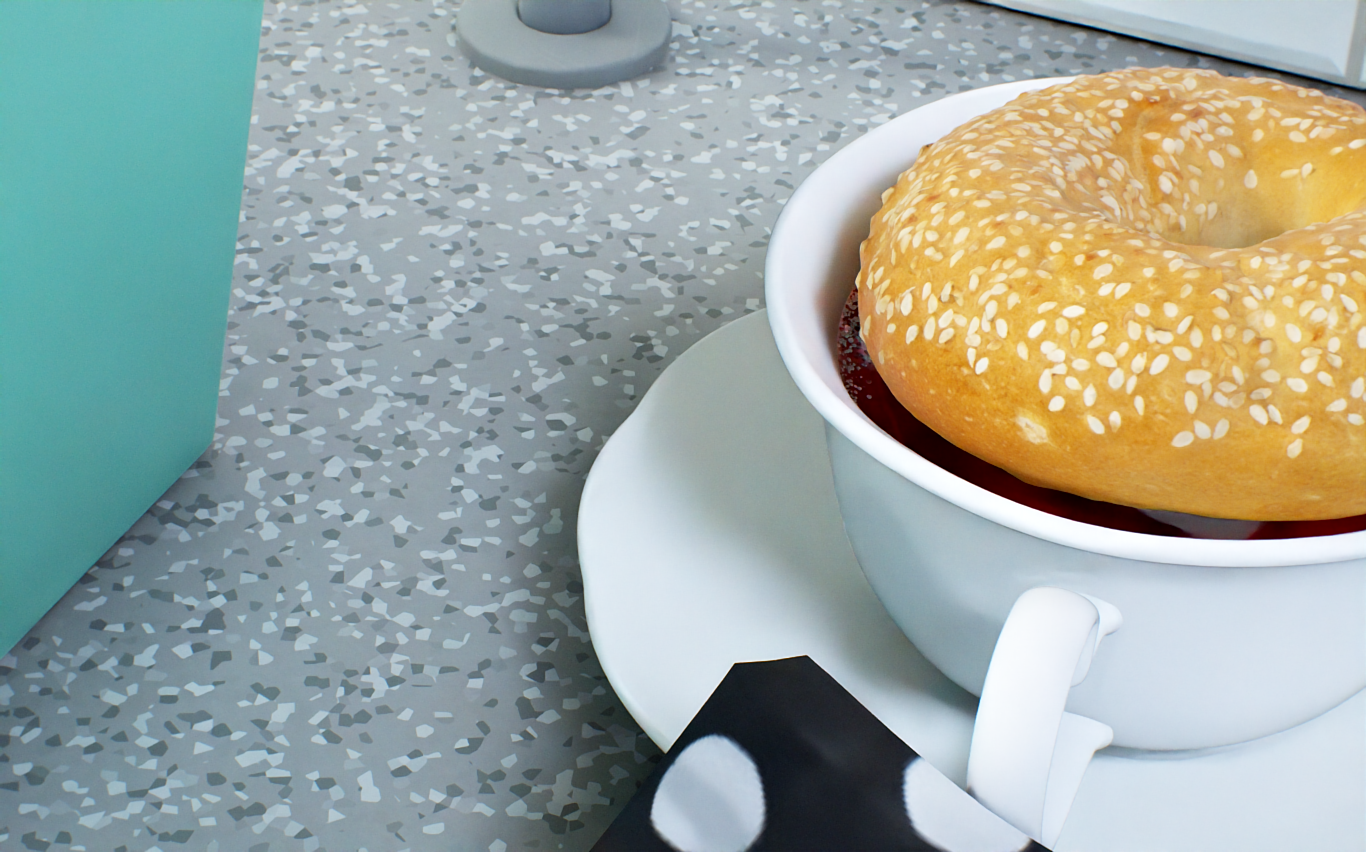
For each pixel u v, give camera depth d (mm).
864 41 542
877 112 521
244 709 389
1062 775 344
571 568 415
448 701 391
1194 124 368
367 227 485
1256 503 324
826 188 382
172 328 400
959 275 337
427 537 419
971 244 339
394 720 388
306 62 528
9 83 329
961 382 333
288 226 484
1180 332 320
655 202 494
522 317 465
